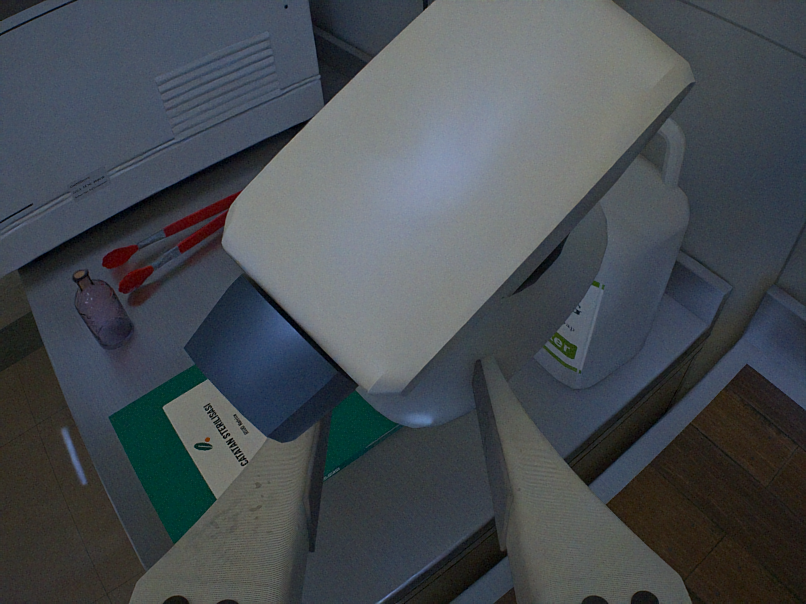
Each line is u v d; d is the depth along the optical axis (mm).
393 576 549
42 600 1320
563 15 68
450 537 571
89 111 753
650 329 717
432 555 560
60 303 792
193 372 694
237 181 939
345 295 67
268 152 984
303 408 69
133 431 645
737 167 603
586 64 67
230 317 69
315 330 68
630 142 67
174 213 899
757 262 641
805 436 585
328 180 68
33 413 1687
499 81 67
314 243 67
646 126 67
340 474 619
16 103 679
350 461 623
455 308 66
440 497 598
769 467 568
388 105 68
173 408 663
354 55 1065
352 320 66
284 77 922
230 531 102
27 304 1733
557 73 67
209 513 106
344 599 536
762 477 562
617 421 685
